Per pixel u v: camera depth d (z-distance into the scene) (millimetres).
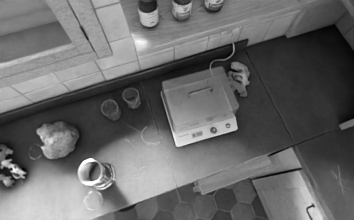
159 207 1694
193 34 563
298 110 1037
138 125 1004
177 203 1704
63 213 884
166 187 921
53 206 892
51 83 893
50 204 894
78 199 902
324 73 1101
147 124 1006
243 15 584
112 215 1671
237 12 587
